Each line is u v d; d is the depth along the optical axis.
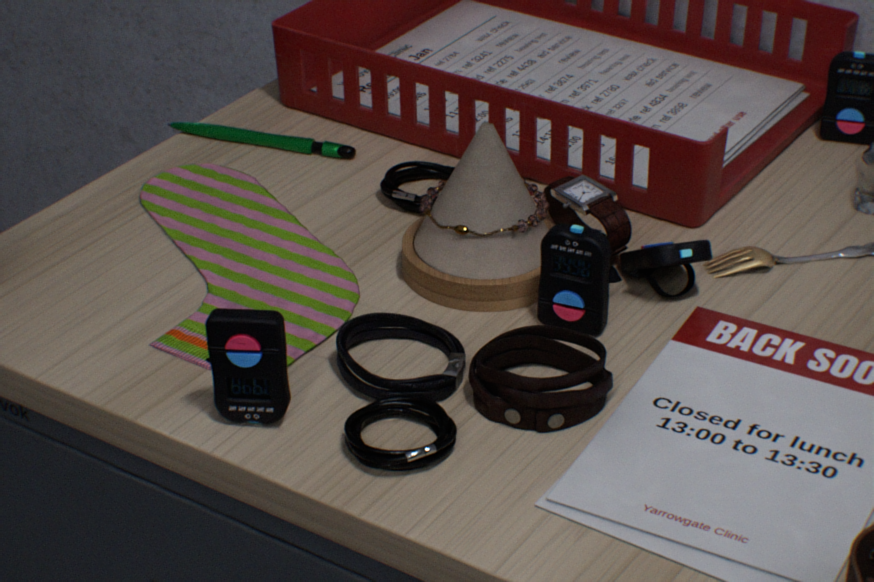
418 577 0.888
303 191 1.186
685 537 0.875
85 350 1.020
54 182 1.928
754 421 0.959
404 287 1.082
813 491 0.907
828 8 1.298
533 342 0.999
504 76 1.324
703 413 0.965
